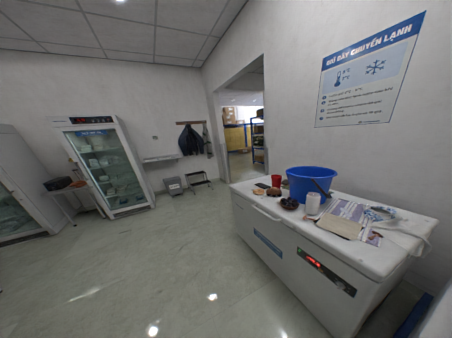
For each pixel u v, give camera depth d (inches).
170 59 86.45
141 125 97.27
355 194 41.40
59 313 39.74
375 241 22.98
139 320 36.62
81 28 57.54
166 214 85.85
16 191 62.60
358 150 37.57
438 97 25.28
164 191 118.93
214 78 89.25
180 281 45.52
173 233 68.42
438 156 27.19
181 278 46.45
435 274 32.43
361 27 30.50
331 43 35.56
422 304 31.41
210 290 42.13
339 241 23.75
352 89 34.78
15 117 73.15
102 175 82.88
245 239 56.43
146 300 41.02
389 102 30.33
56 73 74.13
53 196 73.75
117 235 70.64
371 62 30.77
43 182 77.58
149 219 82.15
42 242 70.45
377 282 19.30
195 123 111.32
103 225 80.28
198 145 114.67
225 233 65.26
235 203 53.72
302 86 44.81
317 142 46.21
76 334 35.01
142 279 47.28
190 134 105.61
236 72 69.65
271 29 47.73
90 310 39.80
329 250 23.73
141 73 88.43
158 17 55.62
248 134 316.26
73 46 67.56
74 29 57.70
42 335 35.39
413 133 28.91
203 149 114.57
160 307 39.02
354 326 24.74
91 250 62.22
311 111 44.81
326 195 31.10
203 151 116.01
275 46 48.37
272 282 42.79
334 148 42.41
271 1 44.91
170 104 100.48
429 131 27.19
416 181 30.55
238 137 306.59
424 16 24.04
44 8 47.95
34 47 65.88
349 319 24.77
